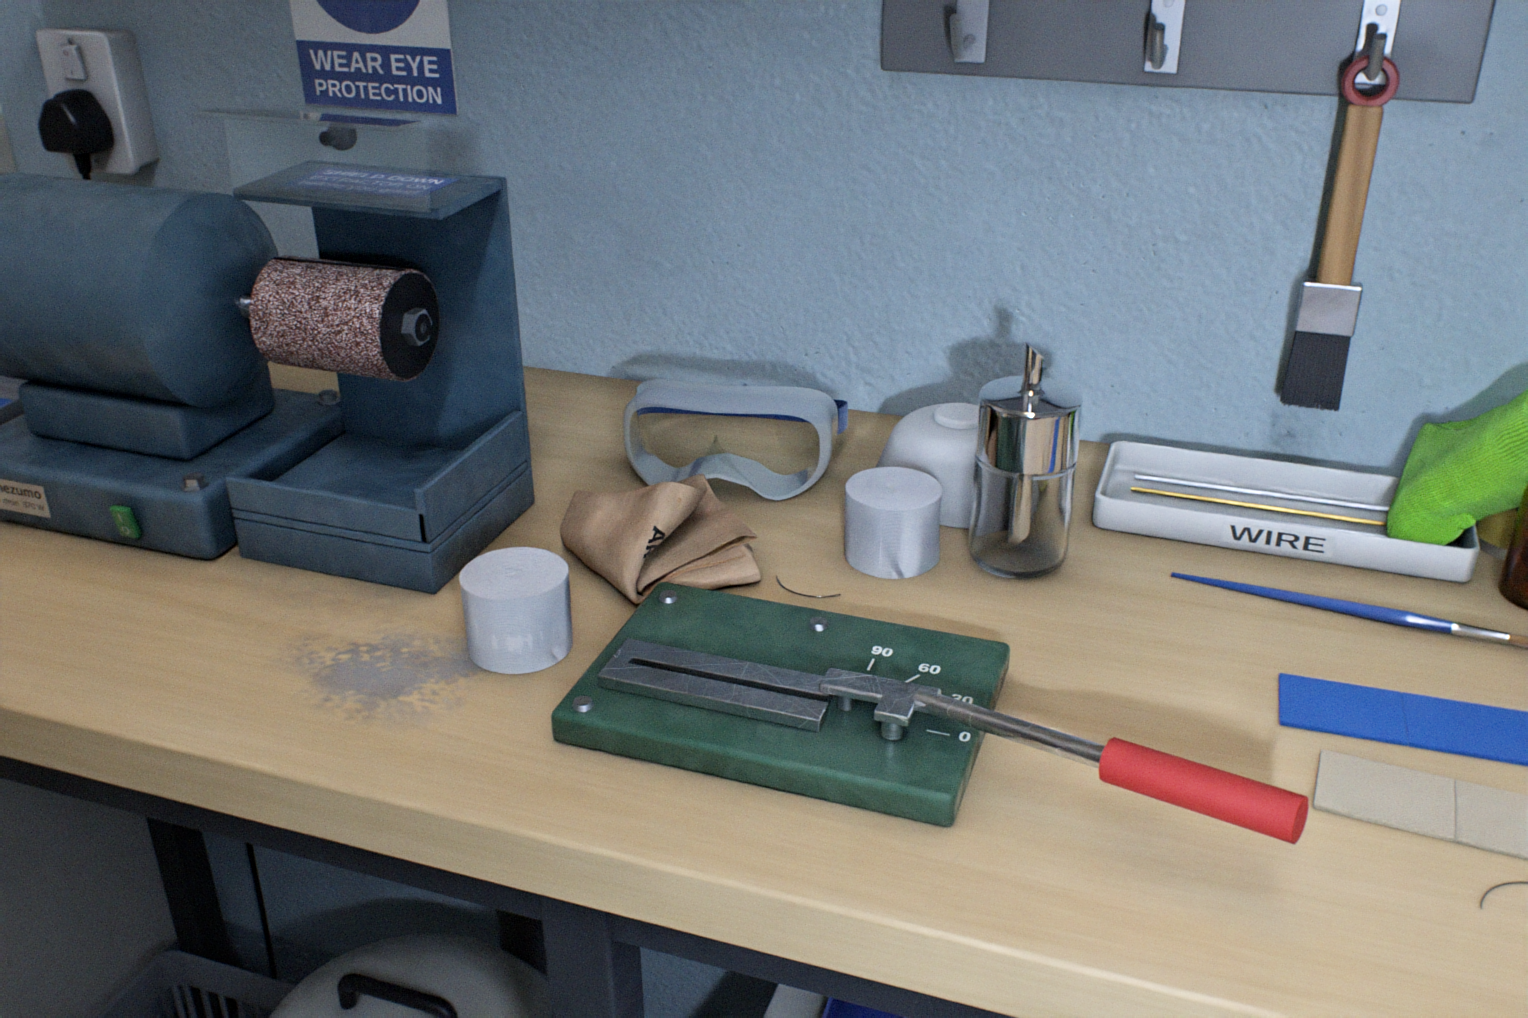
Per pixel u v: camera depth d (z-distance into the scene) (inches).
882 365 44.83
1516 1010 23.36
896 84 40.82
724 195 44.13
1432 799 27.99
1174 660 32.66
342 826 29.25
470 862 28.39
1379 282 38.72
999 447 34.34
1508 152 36.29
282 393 42.14
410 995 45.81
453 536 35.89
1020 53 38.58
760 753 28.38
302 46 46.73
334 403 41.35
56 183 37.50
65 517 38.00
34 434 39.35
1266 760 29.33
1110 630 33.82
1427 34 35.11
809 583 35.89
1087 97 39.19
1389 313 38.98
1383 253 38.36
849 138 41.98
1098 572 36.28
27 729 31.47
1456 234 37.54
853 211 42.93
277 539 36.50
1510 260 37.37
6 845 57.89
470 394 38.76
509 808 28.13
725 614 33.09
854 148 42.06
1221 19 36.53
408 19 45.00
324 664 32.76
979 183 41.26
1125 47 37.61
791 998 43.50
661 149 44.17
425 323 35.71
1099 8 37.41
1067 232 41.01
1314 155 37.87
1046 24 38.03
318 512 35.59
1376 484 39.04
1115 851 26.88
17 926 59.11
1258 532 36.76
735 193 43.97
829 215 43.25
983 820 27.70
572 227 46.44
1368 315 39.19
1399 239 38.07
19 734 31.66
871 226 42.94
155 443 37.85
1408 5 34.98
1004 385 35.00
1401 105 36.65
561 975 30.49
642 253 45.98
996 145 40.61
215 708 31.23
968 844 27.09
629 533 35.05
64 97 48.09
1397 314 38.92
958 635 32.21
